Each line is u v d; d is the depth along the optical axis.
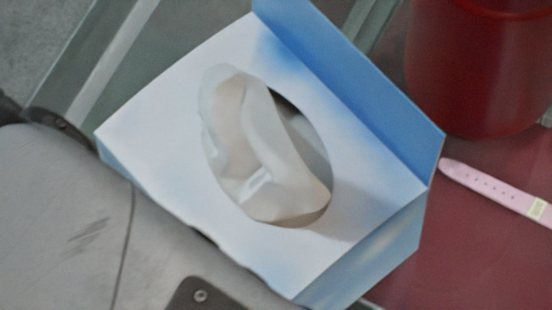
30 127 0.348
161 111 0.712
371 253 0.711
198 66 0.720
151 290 0.336
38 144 0.345
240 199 0.688
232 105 0.666
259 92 0.643
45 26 1.936
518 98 0.746
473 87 0.736
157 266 0.340
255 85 0.642
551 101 0.786
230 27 0.731
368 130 0.710
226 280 0.348
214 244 0.358
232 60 0.722
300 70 0.723
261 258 0.683
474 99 0.746
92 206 0.341
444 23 0.701
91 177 0.345
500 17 0.676
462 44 0.706
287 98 0.714
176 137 0.707
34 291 0.326
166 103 0.714
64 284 0.329
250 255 0.685
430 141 0.668
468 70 0.723
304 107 0.712
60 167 0.343
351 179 0.696
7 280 0.324
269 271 0.681
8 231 0.330
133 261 0.338
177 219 0.356
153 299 0.335
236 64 0.721
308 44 0.708
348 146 0.704
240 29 0.731
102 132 0.714
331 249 0.681
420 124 0.666
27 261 0.328
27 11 1.945
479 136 0.781
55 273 0.329
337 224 0.686
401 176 0.699
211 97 0.667
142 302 0.334
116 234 0.340
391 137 0.696
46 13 1.944
